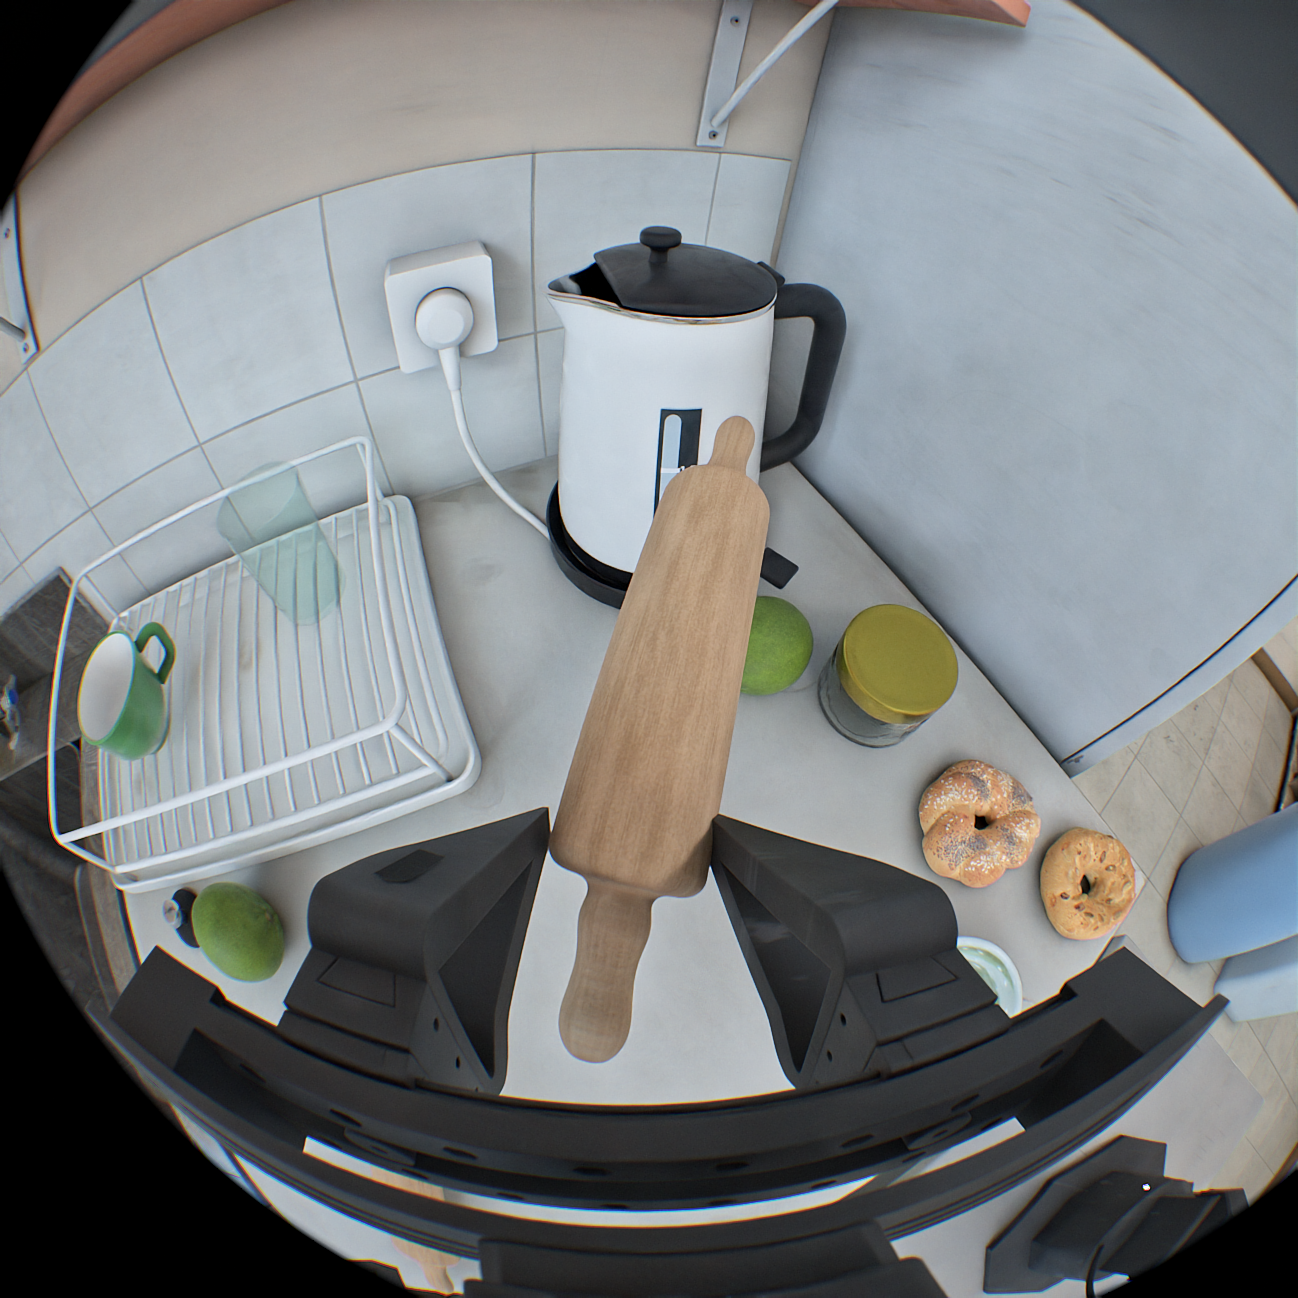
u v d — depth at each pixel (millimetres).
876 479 439
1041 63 180
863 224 349
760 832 103
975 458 346
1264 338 154
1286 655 1524
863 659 302
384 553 346
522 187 273
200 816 162
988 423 327
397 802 220
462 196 252
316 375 266
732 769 303
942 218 293
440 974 60
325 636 286
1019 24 157
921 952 56
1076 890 240
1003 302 283
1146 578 257
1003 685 382
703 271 256
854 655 303
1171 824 1117
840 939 56
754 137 337
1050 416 285
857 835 285
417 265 243
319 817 206
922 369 359
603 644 344
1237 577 203
